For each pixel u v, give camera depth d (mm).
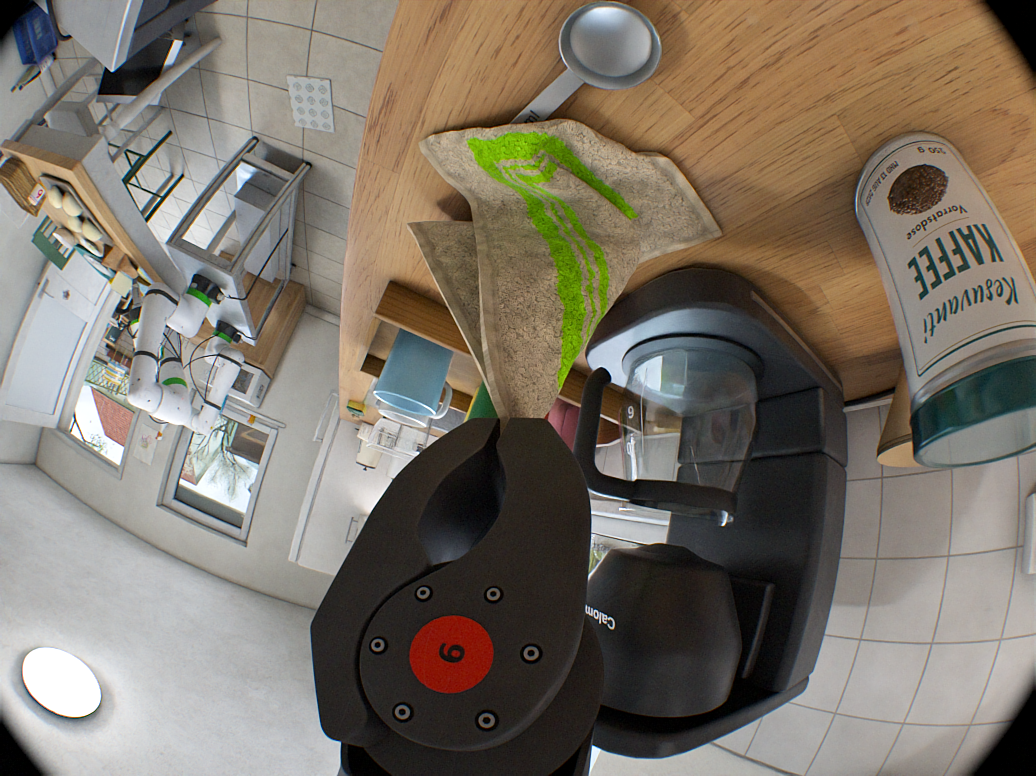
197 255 979
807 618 182
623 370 338
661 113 141
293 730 891
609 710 164
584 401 271
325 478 1886
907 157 75
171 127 986
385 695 51
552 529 85
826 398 248
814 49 71
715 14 81
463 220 262
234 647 1283
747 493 289
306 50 740
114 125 425
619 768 355
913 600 163
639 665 165
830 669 211
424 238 227
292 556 1689
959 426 55
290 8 570
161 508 1890
